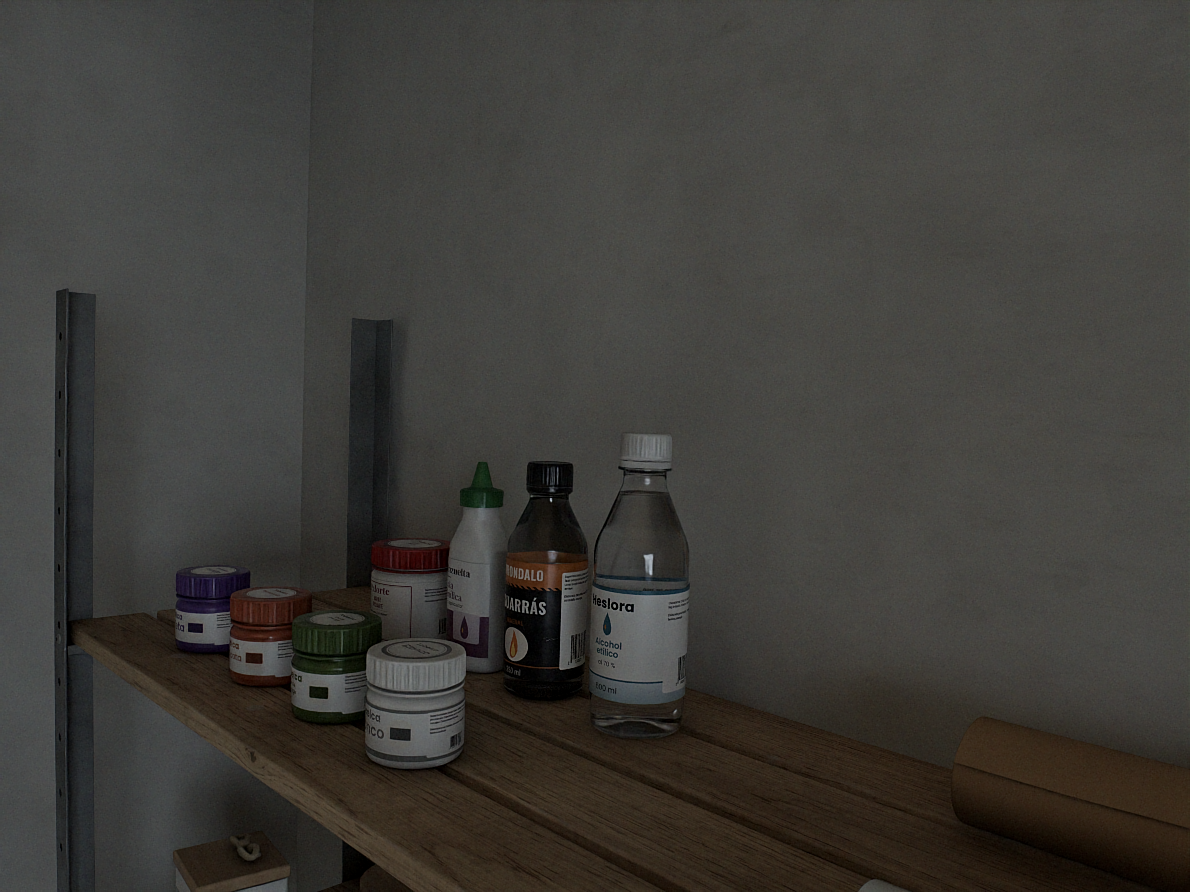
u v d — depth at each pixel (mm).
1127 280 504
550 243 844
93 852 851
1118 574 508
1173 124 486
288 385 1172
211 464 1110
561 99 832
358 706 595
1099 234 514
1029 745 448
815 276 646
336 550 1128
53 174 974
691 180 725
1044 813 429
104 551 1033
